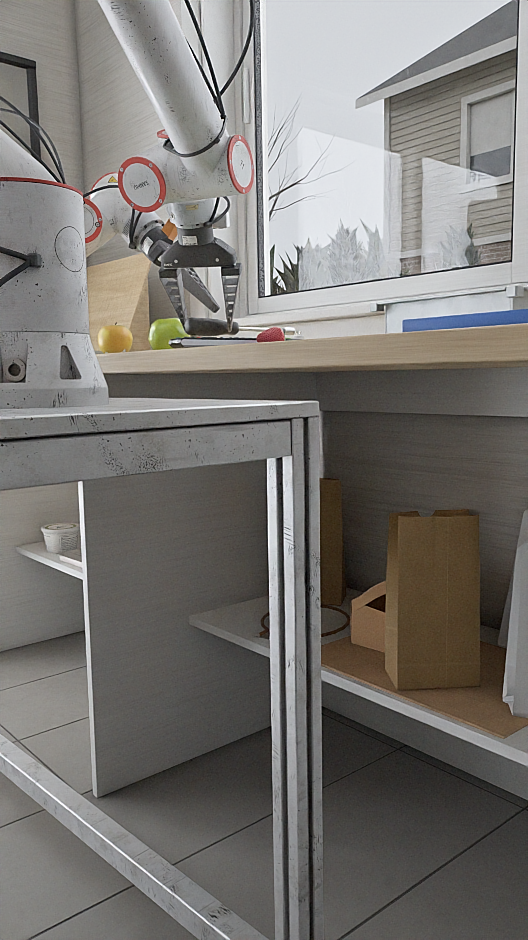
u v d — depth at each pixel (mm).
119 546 1465
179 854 1303
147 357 1094
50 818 1416
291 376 1720
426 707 1132
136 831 1371
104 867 1272
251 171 1107
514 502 1422
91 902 1188
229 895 1198
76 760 1629
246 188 1094
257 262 2088
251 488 1671
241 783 1525
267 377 1673
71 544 2199
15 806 1459
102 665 1463
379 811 1419
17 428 550
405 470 1615
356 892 1200
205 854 1301
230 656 1672
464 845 1314
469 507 1499
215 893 1203
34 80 2404
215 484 1604
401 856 1287
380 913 1153
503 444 1428
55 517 2370
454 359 692
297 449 755
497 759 1493
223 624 1531
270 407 725
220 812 1425
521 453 1401
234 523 1647
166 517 1530
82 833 1172
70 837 1357
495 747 1031
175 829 1374
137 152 2295
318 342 824
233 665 1680
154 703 1550
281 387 1703
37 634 2365
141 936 1114
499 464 1438
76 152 2542
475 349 674
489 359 664
